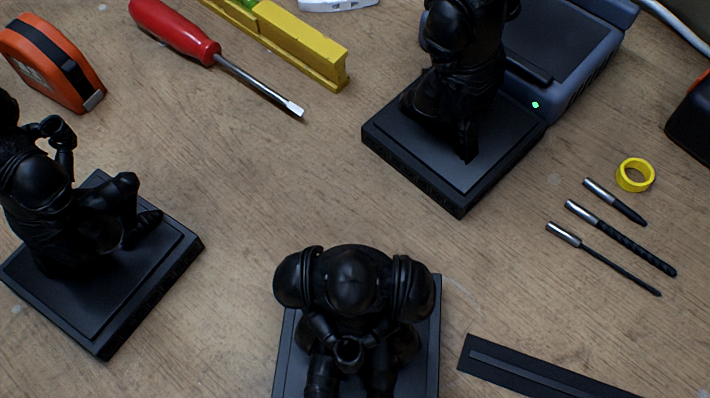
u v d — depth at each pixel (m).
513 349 0.392
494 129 0.443
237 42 0.528
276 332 0.404
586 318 0.400
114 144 0.482
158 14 0.510
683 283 0.409
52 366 0.400
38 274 0.404
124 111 0.497
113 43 0.533
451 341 0.397
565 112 0.479
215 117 0.490
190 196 0.456
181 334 0.406
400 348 0.313
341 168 0.463
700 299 0.403
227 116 0.490
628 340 0.392
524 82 0.450
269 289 0.419
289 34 0.477
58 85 0.462
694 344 0.389
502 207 0.441
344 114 0.487
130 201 0.380
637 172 0.450
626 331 0.395
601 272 0.415
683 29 0.501
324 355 0.307
